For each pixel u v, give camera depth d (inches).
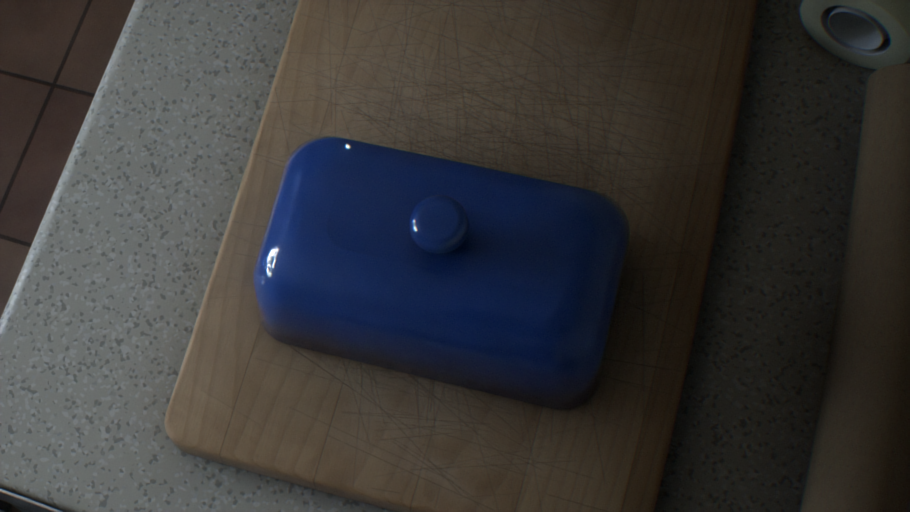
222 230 27.18
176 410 25.41
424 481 23.93
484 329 22.45
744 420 23.64
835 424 21.92
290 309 23.78
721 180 24.33
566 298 22.16
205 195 27.50
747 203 24.85
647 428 23.27
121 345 26.91
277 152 26.57
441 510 23.70
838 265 24.06
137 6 29.30
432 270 22.87
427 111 26.11
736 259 24.58
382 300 22.99
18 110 70.62
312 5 27.40
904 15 23.25
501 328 22.36
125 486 25.99
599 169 24.95
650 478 22.99
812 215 24.47
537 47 26.00
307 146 24.31
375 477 24.16
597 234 22.45
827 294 23.95
